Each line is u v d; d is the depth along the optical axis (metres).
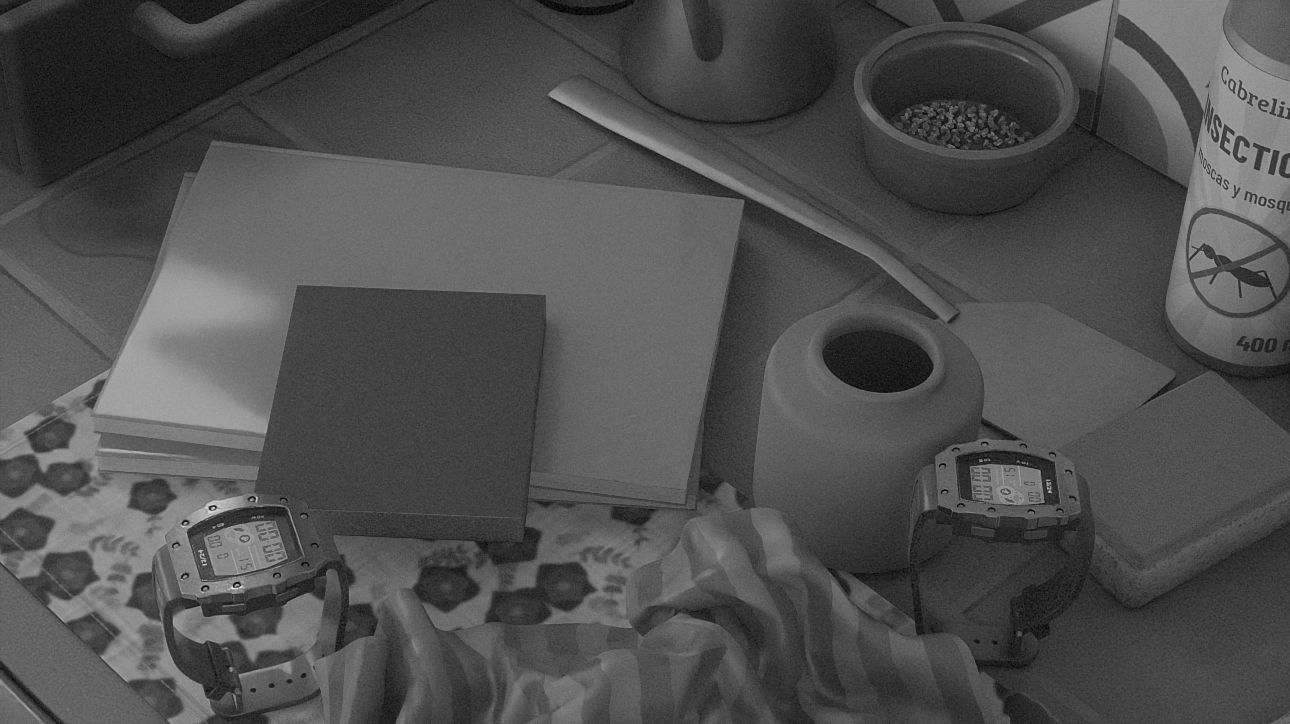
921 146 1.083
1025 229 1.108
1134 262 1.093
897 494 0.929
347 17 1.197
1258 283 1.008
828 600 0.894
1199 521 0.942
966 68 1.152
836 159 1.140
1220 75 0.971
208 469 0.989
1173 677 0.930
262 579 0.850
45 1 1.070
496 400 0.980
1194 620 0.950
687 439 0.985
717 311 1.037
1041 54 1.131
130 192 1.117
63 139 1.109
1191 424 0.978
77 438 1.007
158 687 0.918
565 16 1.214
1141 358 1.042
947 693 0.889
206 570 0.857
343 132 1.149
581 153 1.141
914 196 1.109
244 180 1.092
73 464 0.997
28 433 1.008
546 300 1.040
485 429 0.969
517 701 0.859
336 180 1.093
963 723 0.892
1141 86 1.117
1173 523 0.941
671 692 0.844
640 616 0.903
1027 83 1.140
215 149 1.106
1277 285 1.007
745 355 1.049
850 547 0.947
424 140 1.145
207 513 0.872
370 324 1.009
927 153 1.082
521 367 0.993
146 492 0.986
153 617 0.941
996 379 1.036
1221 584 0.963
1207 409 0.984
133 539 0.969
